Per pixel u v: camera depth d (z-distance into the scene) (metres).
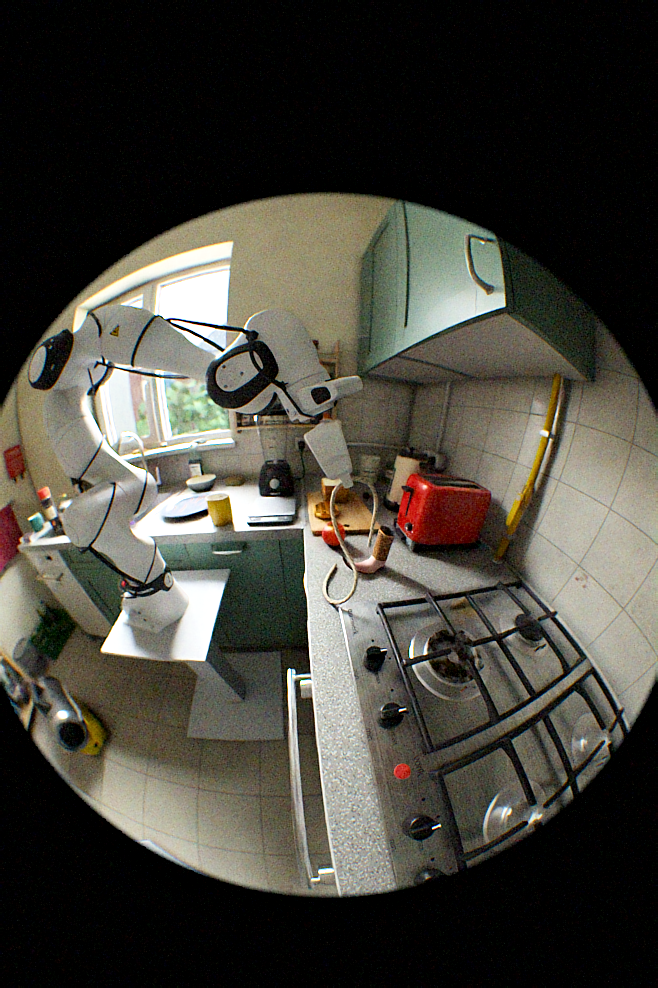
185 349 0.246
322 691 0.267
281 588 0.854
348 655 0.315
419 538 0.547
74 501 0.225
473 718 0.211
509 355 0.277
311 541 0.598
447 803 0.114
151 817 0.282
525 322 0.143
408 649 0.319
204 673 0.677
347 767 0.180
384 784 0.156
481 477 0.613
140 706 0.756
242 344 0.210
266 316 0.193
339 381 0.229
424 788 0.145
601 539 0.244
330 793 0.152
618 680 0.143
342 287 0.606
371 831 0.109
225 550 0.717
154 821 0.270
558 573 0.357
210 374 0.219
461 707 0.229
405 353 0.463
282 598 0.890
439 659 0.293
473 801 0.115
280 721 0.846
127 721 0.658
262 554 0.746
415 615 0.380
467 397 0.598
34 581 0.786
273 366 0.229
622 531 0.191
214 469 1.065
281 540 0.723
